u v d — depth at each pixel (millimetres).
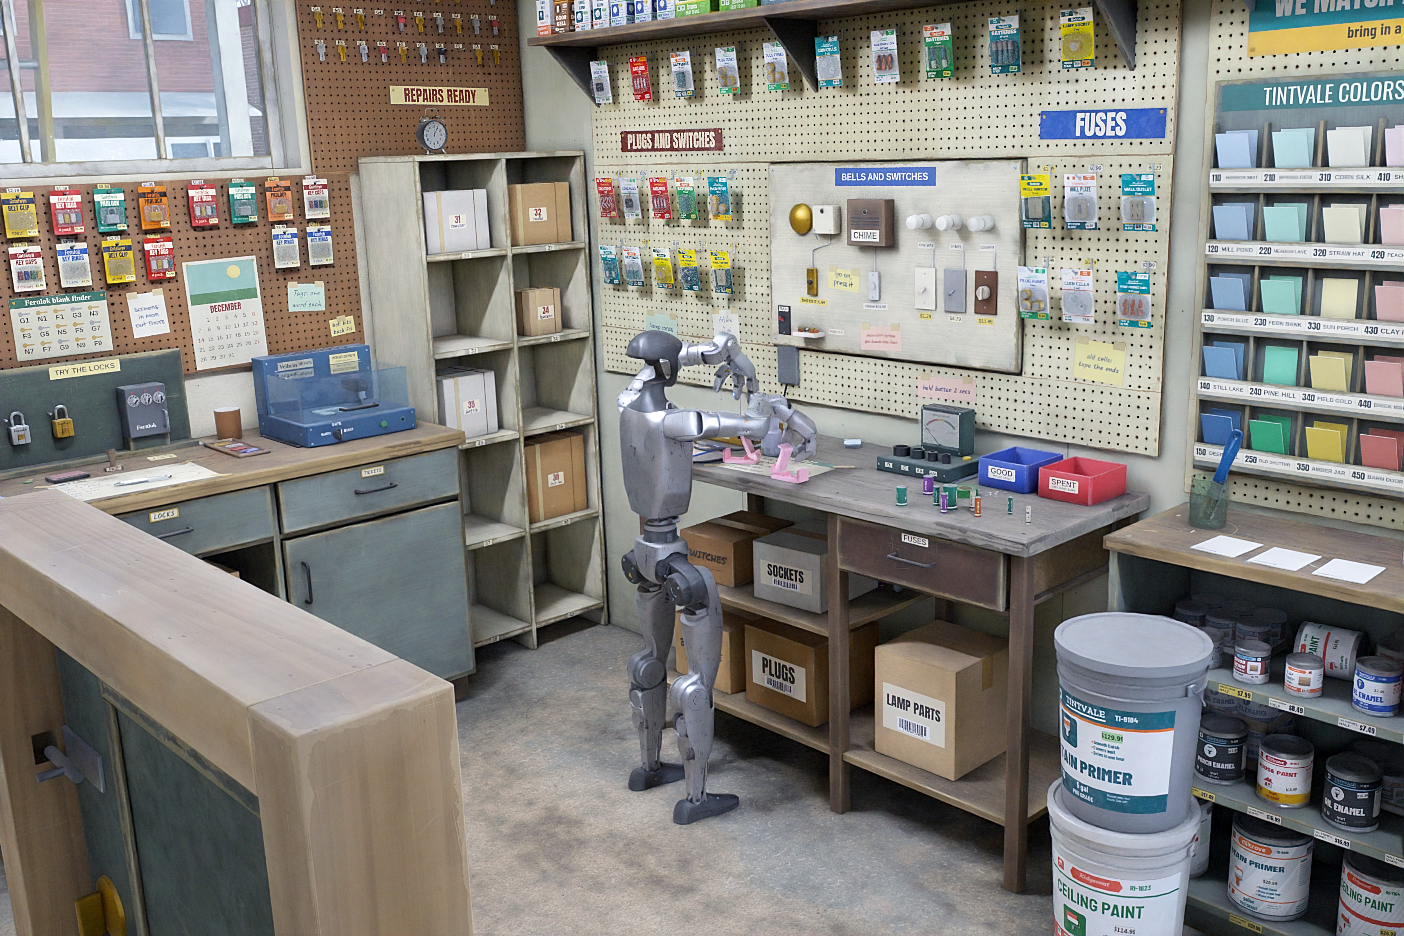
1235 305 2986
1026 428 3512
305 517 3880
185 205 4089
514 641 4925
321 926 733
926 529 3138
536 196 4605
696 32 4063
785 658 3745
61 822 1262
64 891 1274
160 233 4050
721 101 4115
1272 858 2857
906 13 3549
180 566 1009
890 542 3245
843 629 3466
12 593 1076
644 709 3698
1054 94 3271
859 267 3808
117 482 3675
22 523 1146
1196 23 2996
